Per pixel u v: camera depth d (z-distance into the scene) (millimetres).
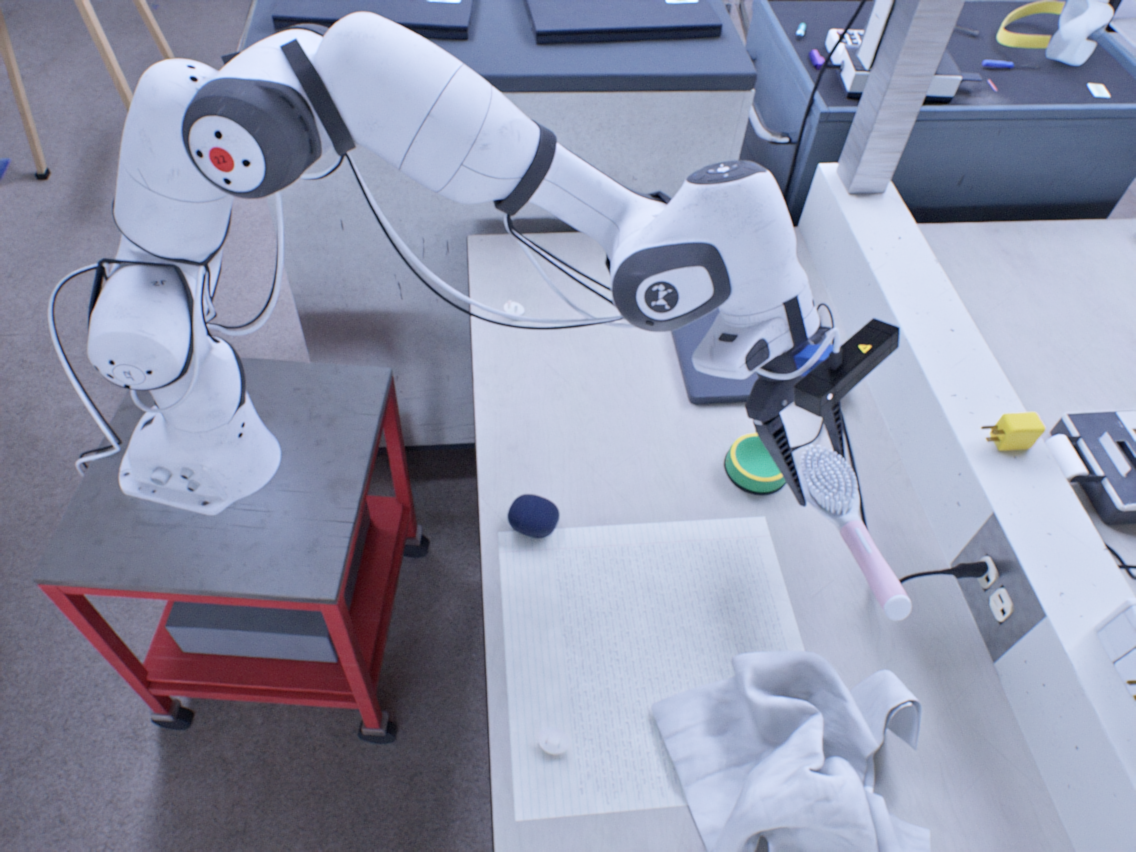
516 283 1262
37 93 2909
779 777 745
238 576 1120
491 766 813
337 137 725
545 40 1244
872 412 1129
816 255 1314
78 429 1991
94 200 2546
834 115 1294
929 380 1006
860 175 1217
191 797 1485
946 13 1039
